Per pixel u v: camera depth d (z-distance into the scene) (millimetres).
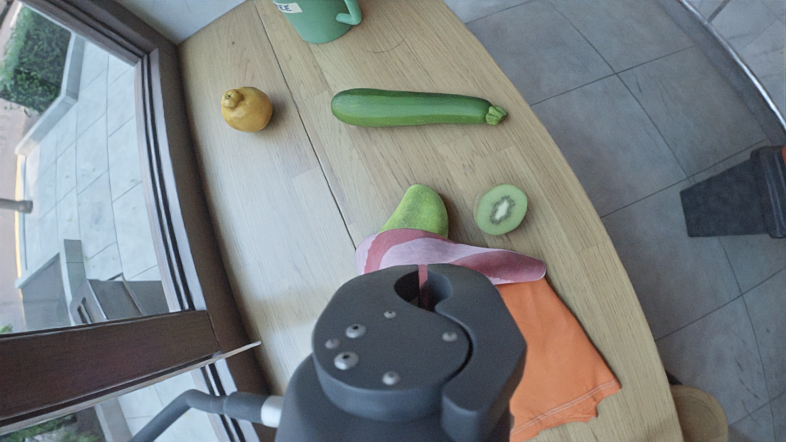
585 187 1024
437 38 370
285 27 444
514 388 66
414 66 373
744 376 735
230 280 404
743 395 722
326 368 72
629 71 1012
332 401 71
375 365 71
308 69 417
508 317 86
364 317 97
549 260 302
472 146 340
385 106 326
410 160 358
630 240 955
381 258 265
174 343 280
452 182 341
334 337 86
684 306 862
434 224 296
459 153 343
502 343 74
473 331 82
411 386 62
